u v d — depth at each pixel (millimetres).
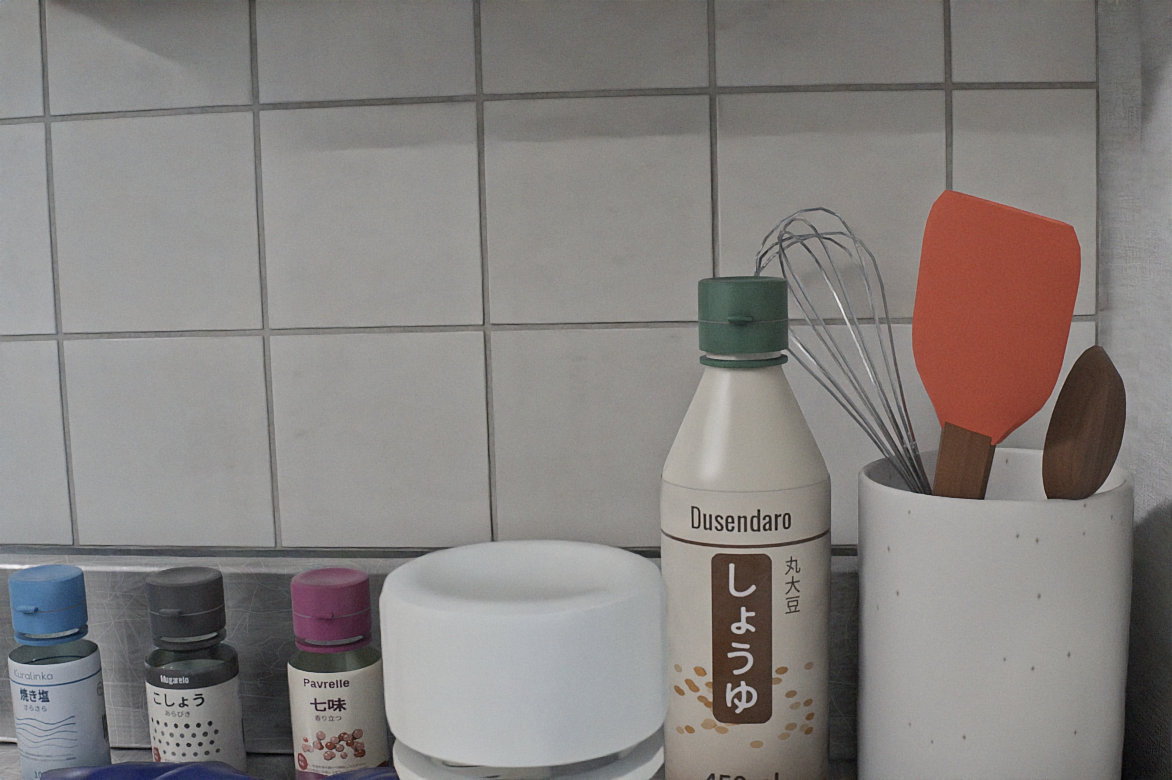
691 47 640
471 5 646
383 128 656
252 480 684
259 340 674
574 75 646
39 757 609
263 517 686
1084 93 628
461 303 664
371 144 657
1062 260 455
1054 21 625
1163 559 612
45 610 605
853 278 648
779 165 644
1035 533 516
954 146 636
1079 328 642
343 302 668
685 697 566
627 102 645
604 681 158
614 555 176
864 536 564
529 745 157
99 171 670
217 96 660
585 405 665
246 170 664
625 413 664
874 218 643
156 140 666
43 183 673
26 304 682
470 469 674
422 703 160
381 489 679
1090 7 622
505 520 676
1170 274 598
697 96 642
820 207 610
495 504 676
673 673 572
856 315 650
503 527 676
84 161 670
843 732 651
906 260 644
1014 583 519
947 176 639
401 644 162
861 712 575
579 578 168
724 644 553
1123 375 650
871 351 651
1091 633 527
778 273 650
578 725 157
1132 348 648
